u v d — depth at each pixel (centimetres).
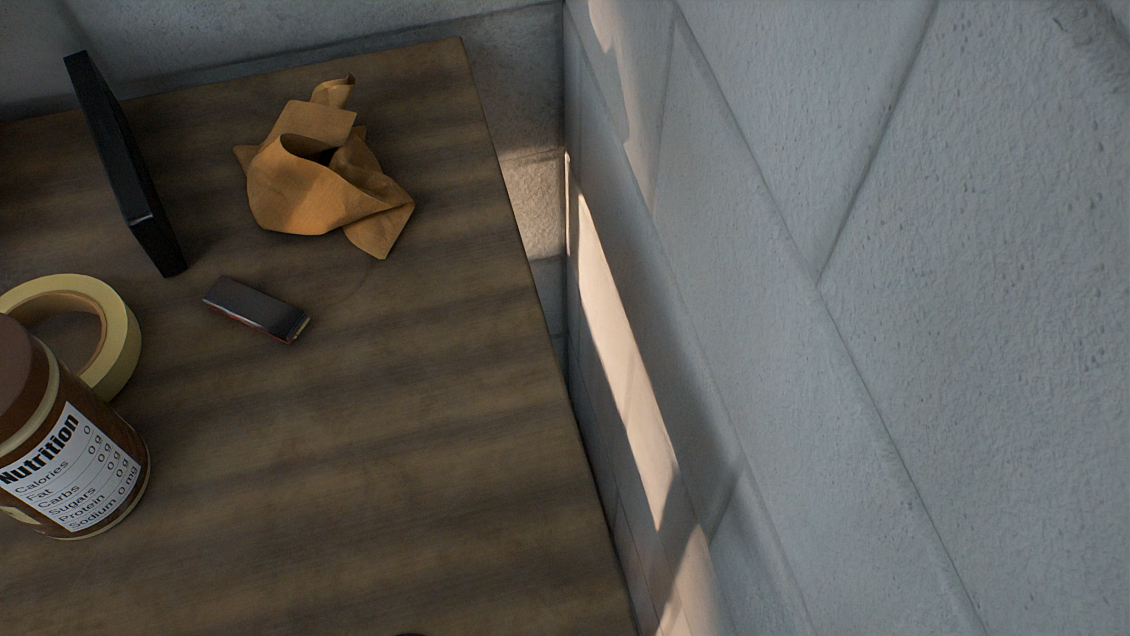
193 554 55.8
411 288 65.8
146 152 73.0
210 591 54.6
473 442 59.4
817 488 47.0
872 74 32.2
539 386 61.5
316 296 65.5
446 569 55.1
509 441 59.4
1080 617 27.4
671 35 54.6
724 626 76.4
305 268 66.8
